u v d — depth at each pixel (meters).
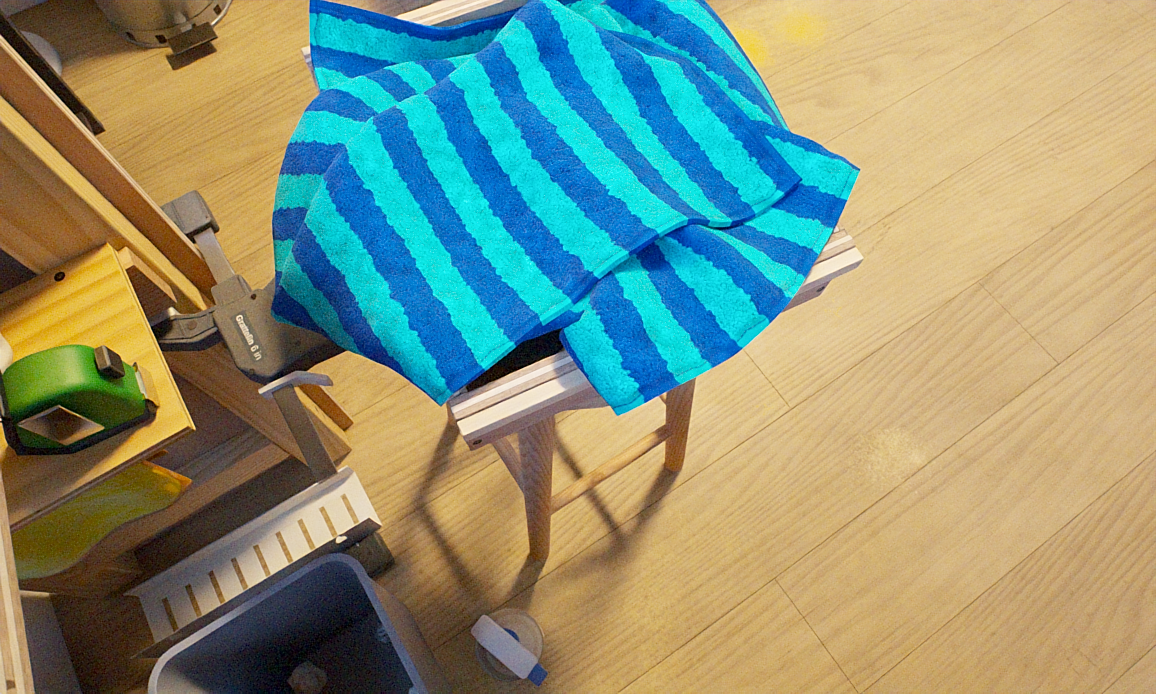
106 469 0.434
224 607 0.919
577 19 0.440
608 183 0.394
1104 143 1.280
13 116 0.415
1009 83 1.337
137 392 0.432
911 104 1.317
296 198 0.422
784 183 0.407
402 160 0.401
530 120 0.420
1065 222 1.212
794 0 1.426
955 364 1.108
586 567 0.991
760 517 1.016
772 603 0.970
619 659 0.943
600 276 0.368
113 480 0.575
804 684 0.929
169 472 0.629
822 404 1.083
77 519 0.605
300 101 1.328
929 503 1.022
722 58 0.454
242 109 1.322
